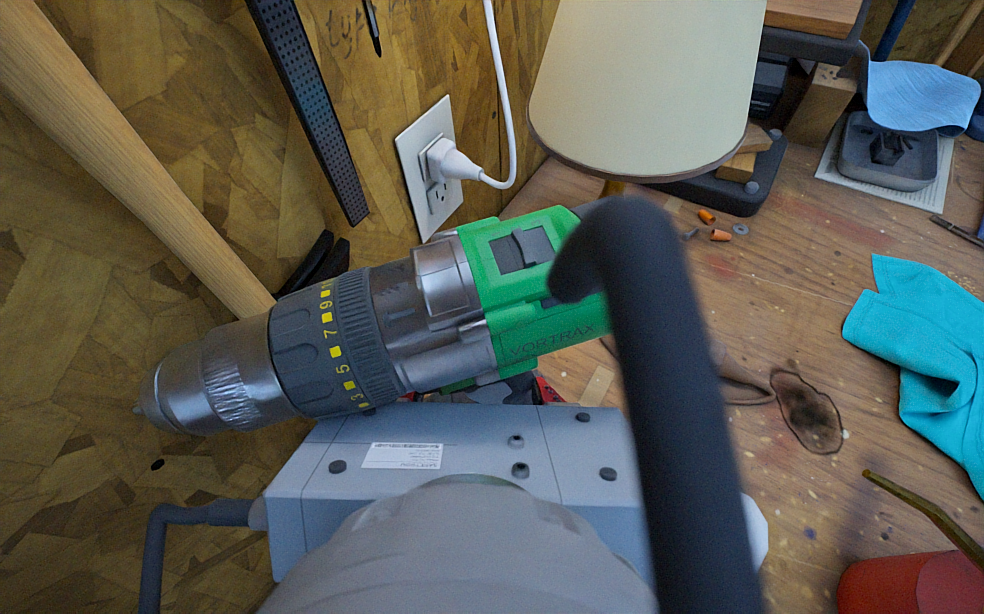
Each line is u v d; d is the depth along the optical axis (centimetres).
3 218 16.1
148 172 17.1
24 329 18.0
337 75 25.8
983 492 32.5
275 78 22.6
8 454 19.5
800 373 39.5
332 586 6.9
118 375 22.2
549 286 5.6
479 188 47.1
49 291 18.2
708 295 44.9
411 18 28.7
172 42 18.2
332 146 25.1
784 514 33.1
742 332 42.2
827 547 31.8
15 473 20.0
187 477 29.0
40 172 16.4
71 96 14.2
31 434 19.9
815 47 35.4
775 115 61.6
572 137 30.9
